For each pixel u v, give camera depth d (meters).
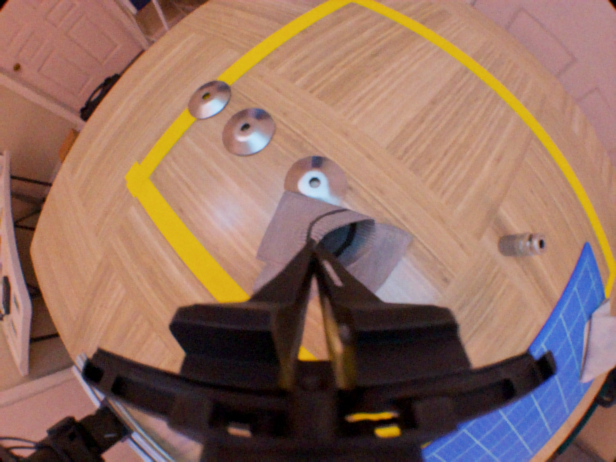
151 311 0.225
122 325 0.229
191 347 0.054
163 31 1.228
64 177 0.265
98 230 0.243
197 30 0.258
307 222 0.148
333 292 0.078
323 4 0.240
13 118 0.565
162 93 0.250
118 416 0.195
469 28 0.218
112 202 0.243
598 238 0.173
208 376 0.051
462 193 0.205
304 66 0.232
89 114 0.939
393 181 0.212
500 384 0.050
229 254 0.221
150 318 0.225
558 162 0.192
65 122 1.060
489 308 0.193
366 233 0.156
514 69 0.207
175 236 0.228
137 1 0.543
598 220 0.175
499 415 0.172
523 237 0.159
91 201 0.249
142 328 0.225
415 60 0.221
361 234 0.159
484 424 0.174
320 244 0.116
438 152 0.210
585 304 0.167
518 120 0.202
